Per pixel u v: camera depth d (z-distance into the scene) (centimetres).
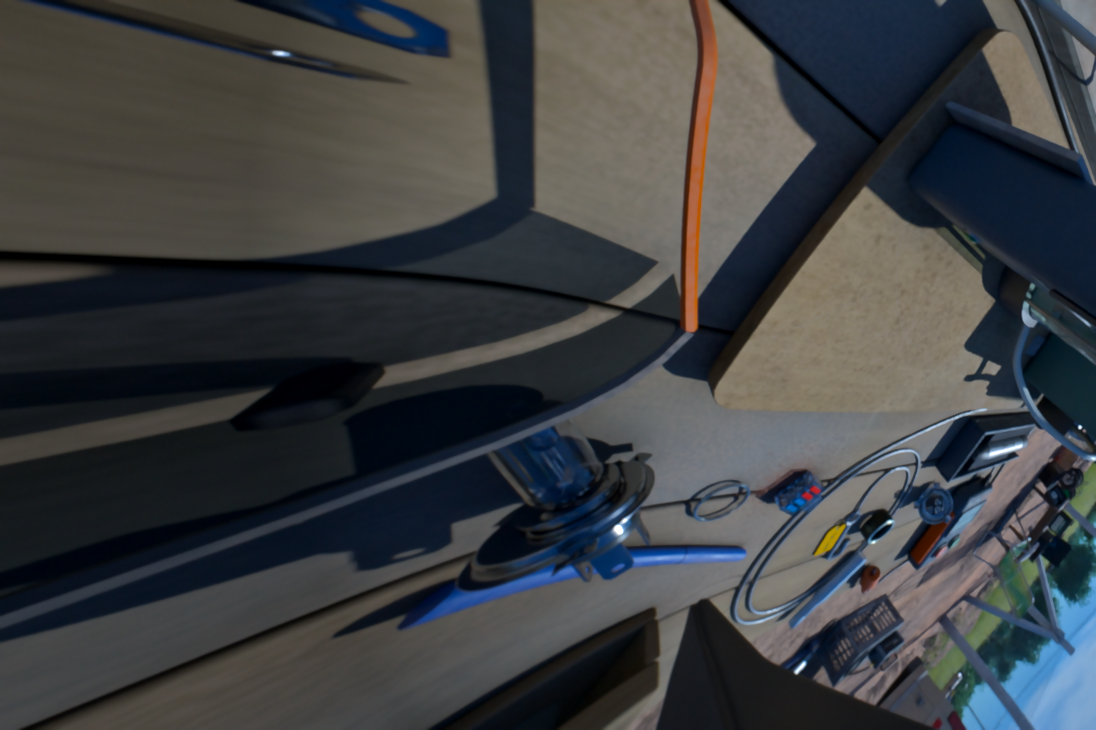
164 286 6.8
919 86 17.4
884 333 21.1
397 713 12.5
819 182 15.9
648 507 15.6
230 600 9.1
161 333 7.0
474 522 10.9
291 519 6.5
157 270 6.8
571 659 15.5
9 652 8.2
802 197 15.6
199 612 9.0
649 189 11.0
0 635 8.1
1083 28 18.5
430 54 5.7
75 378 7.0
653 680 16.1
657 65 9.7
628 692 15.6
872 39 14.6
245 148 6.5
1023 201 13.9
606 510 11.1
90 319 6.8
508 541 10.1
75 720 9.1
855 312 18.7
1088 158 75.3
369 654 11.1
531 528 10.1
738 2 10.6
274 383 7.8
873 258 18.0
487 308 8.9
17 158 6.1
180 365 7.2
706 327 14.9
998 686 435.6
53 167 6.2
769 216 14.8
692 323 10.3
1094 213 12.6
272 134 6.6
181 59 6.1
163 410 7.4
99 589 6.1
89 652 8.6
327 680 10.9
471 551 11.3
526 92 7.9
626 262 11.2
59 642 8.4
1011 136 14.9
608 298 11.2
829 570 33.2
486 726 14.2
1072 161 13.1
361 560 9.9
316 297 7.5
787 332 16.0
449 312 8.5
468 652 12.8
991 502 323.8
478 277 8.6
